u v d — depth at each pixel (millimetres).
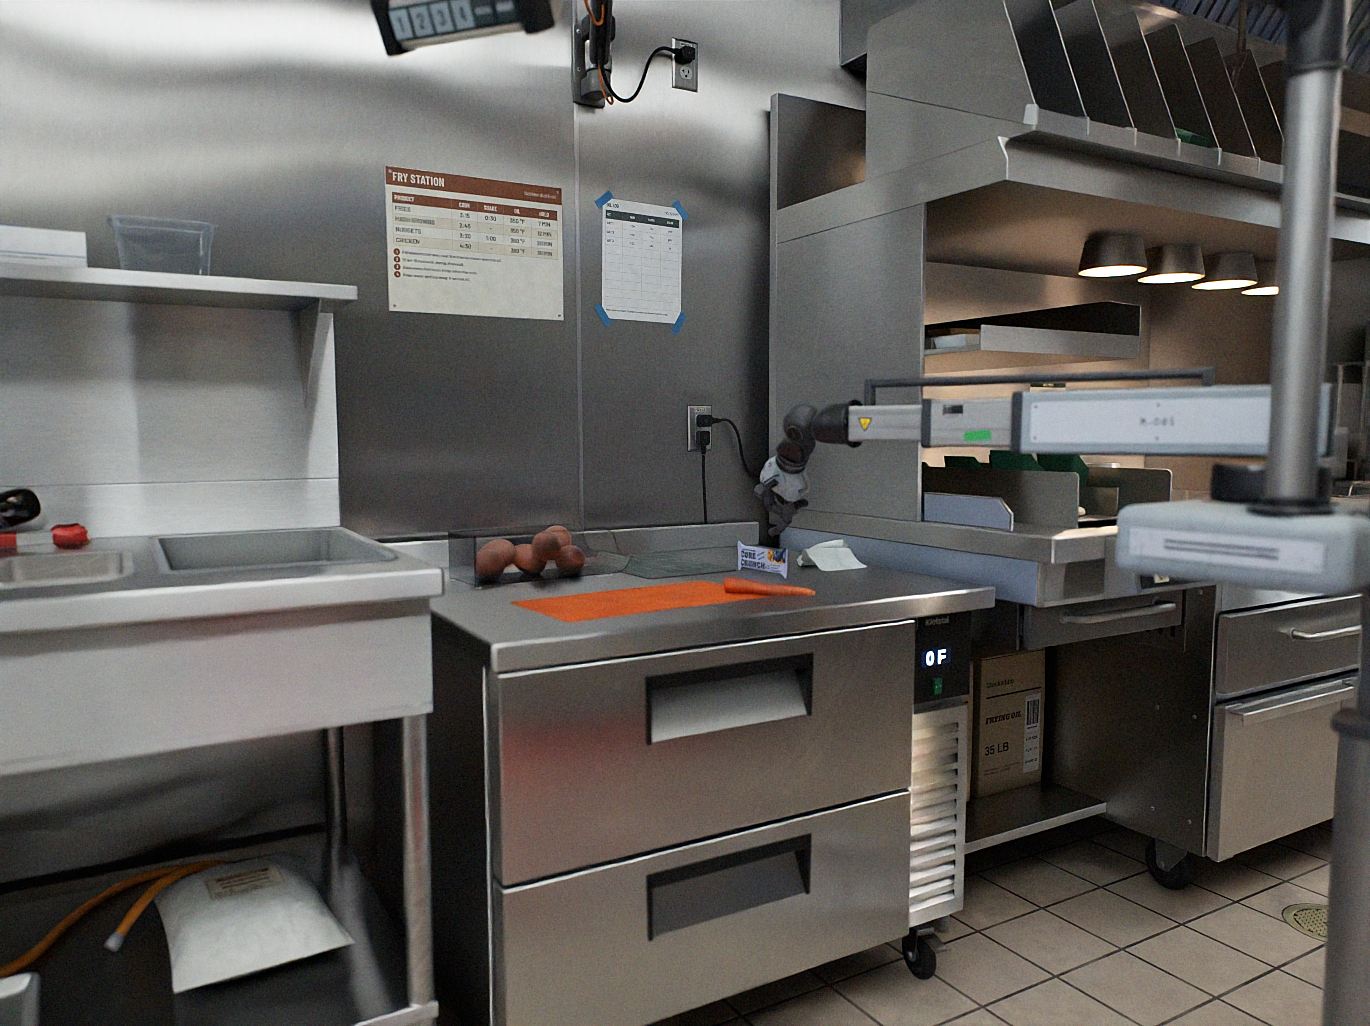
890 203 2107
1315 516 1120
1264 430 1301
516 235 2208
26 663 1182
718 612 1598
